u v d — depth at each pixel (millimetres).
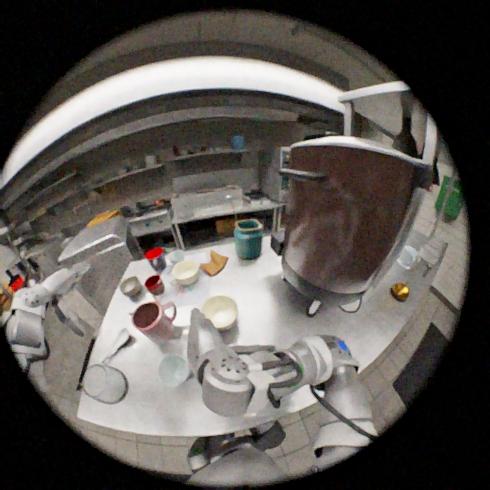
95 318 1217
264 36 416
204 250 701
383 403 335
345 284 228
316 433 372
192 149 1847
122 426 121
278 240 423
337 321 320
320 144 158
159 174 1935
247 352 168
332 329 304
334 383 114
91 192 1718
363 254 184
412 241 565
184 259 597
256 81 776
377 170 116
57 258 1551
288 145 2055
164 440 392
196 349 152
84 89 427
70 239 1800
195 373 120
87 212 1861
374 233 159
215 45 509
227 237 2206
